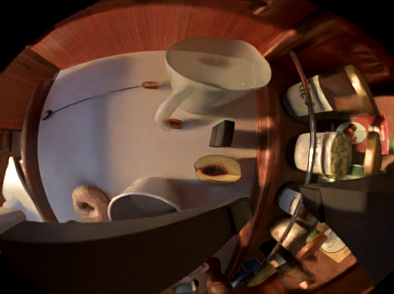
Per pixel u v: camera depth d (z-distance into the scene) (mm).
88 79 123
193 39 109
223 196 209
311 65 125
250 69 176
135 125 164
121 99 150
